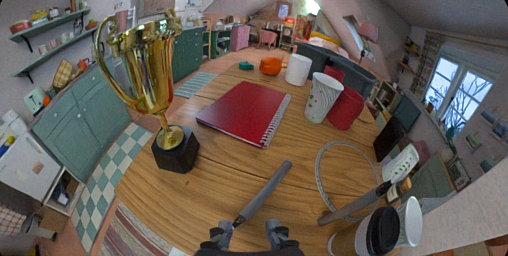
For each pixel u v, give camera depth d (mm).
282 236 81
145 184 163
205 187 186
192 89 1792
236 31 3035
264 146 257
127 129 1120
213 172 207
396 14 524
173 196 164
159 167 188
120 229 414
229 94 350
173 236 120
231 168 217
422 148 558
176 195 167
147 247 429
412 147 156
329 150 267
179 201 161
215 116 283
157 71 102
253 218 162
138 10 778
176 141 181
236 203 176
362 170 233
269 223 107
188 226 138
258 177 211
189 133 206
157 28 67
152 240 490
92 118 595
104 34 506
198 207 162
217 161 223
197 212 156
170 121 272
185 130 209
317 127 317
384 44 1053
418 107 738
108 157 805
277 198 188
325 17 3112
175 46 1500
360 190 197
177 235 123
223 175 206
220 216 158
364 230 74
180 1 1365
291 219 164
